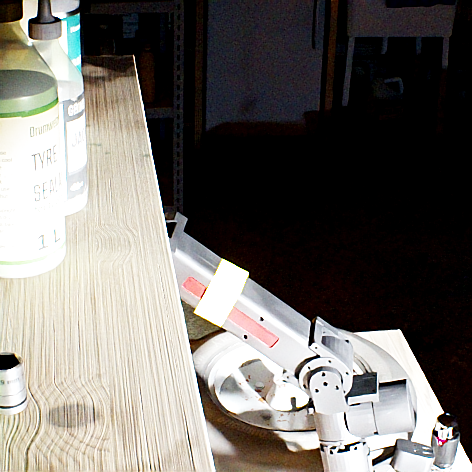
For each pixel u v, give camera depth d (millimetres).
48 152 872
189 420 737
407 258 3961
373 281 3788
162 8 3697
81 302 876
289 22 4675
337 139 5002
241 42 4673
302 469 1354
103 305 873
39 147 862
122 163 1146
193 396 763
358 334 1796
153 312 867
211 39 4640
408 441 1242
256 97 4803
